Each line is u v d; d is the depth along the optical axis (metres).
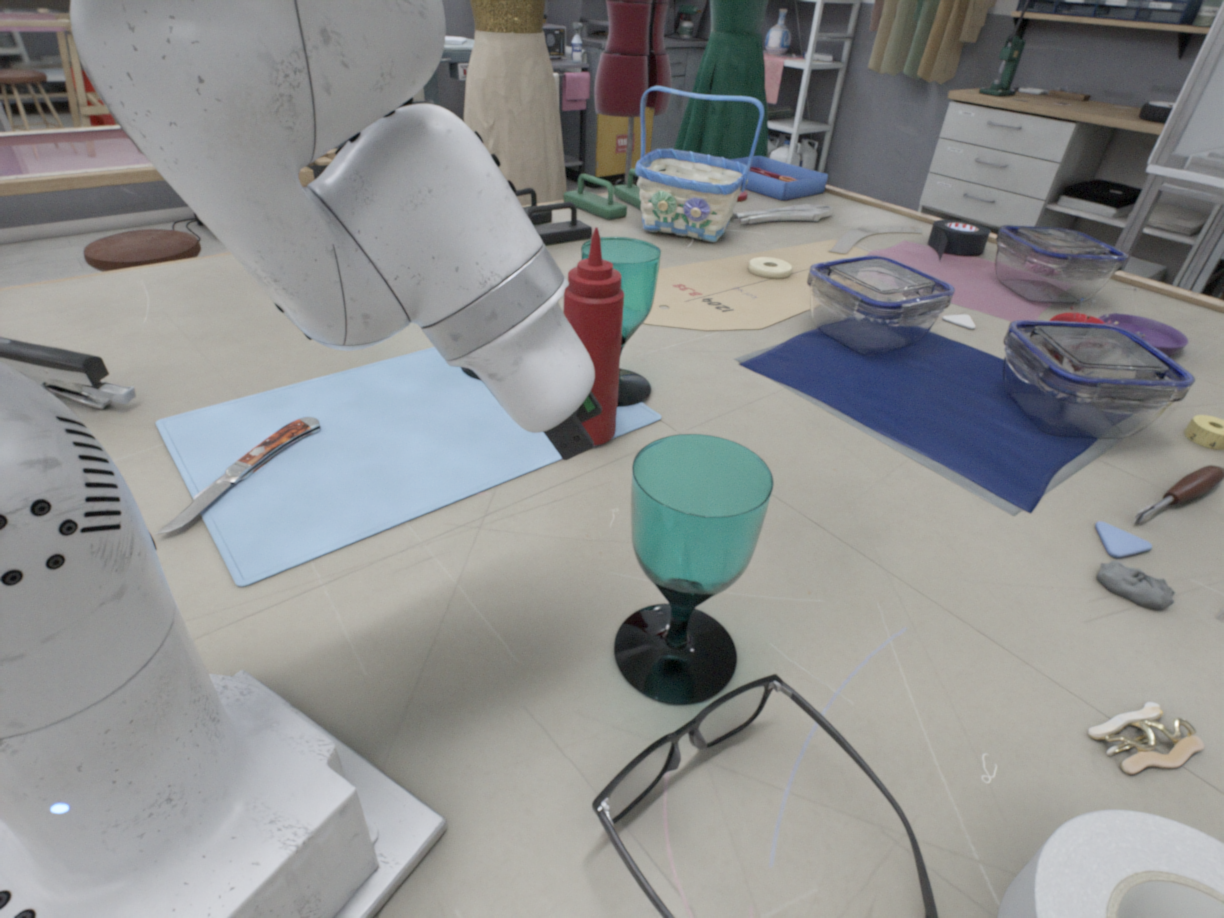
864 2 4.195
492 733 0.436
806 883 0.374
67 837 0.256
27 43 3.179
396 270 0.309
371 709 0.445
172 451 0.653
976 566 0.587
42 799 0.241
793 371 0.859
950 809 0.412
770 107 4.936
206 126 0.229
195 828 0.290
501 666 0.478
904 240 1.328
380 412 0.728
